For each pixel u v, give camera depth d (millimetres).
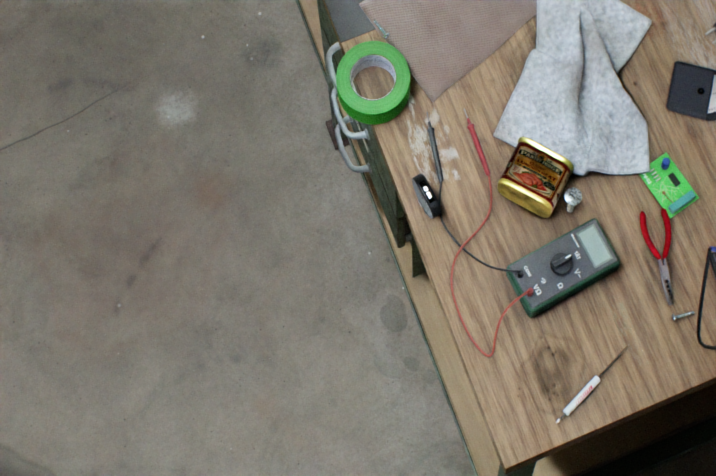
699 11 2473
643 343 2284
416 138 2416
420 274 3016
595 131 2365
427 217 2368
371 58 2438
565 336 2292
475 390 2269
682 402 2906
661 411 2902
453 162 2399
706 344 2253
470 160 2399
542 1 2483
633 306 2304
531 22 2479
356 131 2894
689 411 2899
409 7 2494
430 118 2427
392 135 2419
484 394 2267
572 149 2389
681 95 2417
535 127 2408
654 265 2326
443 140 2412
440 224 2363
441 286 2328
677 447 2895
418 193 2374
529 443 2238
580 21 2443
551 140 2399
